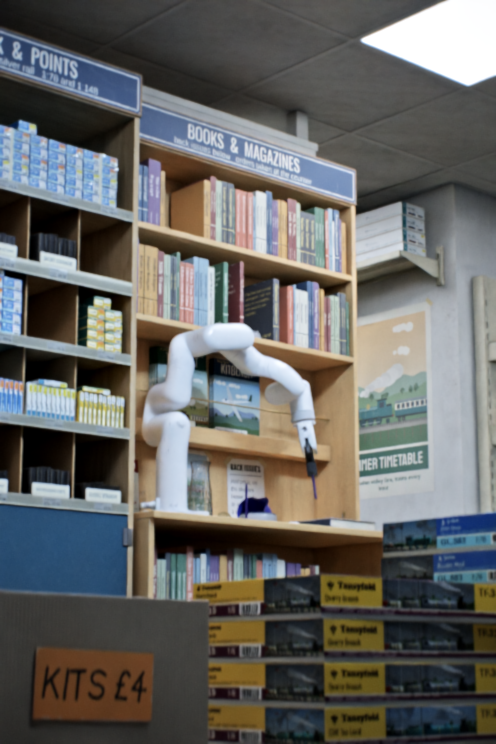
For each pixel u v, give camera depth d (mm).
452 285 6084
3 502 3780
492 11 4562
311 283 4946
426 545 2960
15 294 3927
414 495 6088
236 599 2596
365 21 4634
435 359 6101
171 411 4619
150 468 4594
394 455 6205
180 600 2202
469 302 6107
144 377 4634
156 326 4481
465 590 2663
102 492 4012
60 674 2020
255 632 2544
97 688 2063
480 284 6077
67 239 4167
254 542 4816
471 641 2665
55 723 2004
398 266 6225
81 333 4098
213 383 4798
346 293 5080
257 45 4813
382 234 6184
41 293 4236
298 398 4612
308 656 2434
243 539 4705
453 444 5961
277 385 4572
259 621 2540
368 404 6367
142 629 2140
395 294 6333
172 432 4271
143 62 4942
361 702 2448
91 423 4046
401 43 4796
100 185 4188
